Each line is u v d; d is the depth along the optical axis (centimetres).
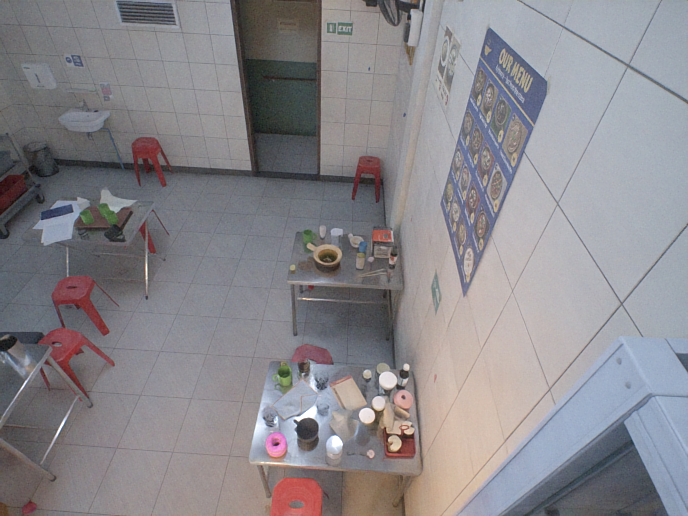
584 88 80.2
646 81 63.0
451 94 189.2
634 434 30.3
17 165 427.1
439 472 168.9
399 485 238.0
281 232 447.0
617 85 70.2
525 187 104.7
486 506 57.4
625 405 31.0
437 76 222.4
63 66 440.3
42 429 271.1
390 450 199.2
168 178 520.2
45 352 233.5
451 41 196.0
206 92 455.5
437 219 202.7
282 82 576.7
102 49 426.3
